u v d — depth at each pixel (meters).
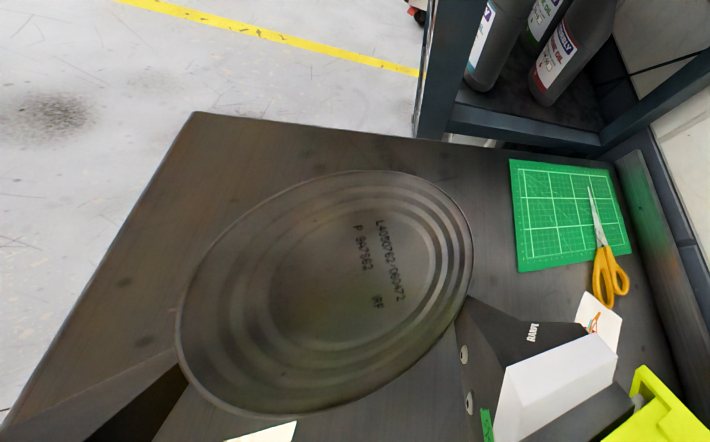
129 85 0.780
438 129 0.380
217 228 0.197
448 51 0.255
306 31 1.158
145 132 0.754
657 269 0.422
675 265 0.396
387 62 1.317
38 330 0.544
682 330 0.377
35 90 0.681
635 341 0.363
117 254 0.168
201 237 0.191
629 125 0.483
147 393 0.053
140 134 0.747
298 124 0.258
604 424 0.066
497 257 0.308
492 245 0.312
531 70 0.493
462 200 0.317
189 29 0.925
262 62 1.005
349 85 1.154
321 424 0.182
